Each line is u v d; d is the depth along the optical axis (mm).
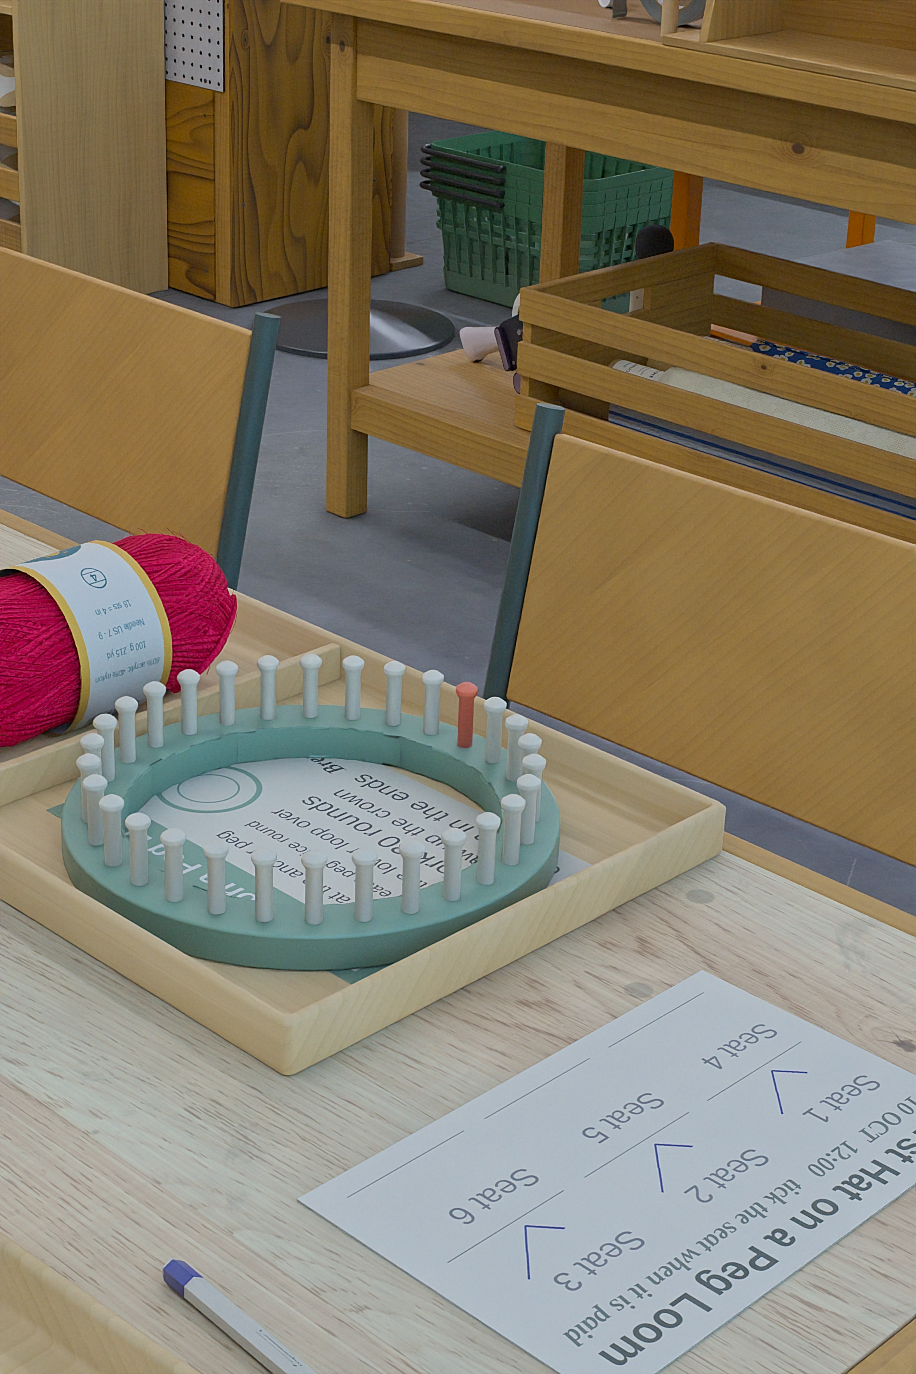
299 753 1084
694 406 3048
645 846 978
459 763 1053
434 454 3340
